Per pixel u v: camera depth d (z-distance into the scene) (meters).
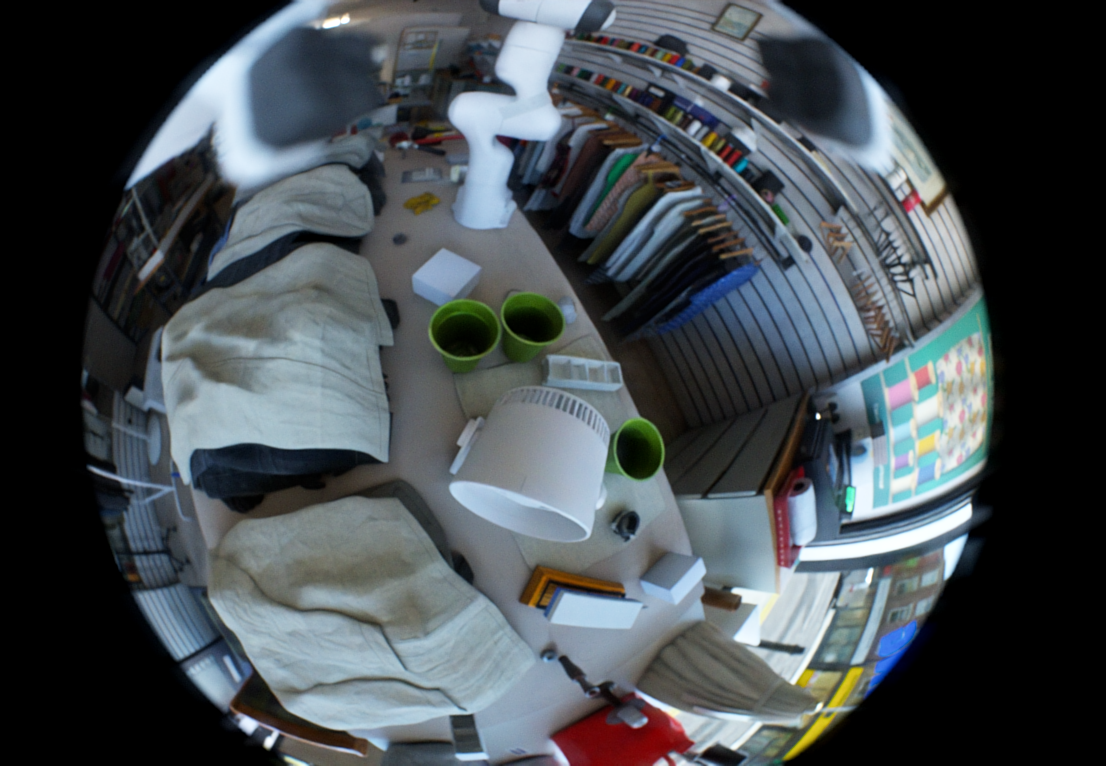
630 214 1.172
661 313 1.217
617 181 1.052
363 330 0.325
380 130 0.671
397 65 1.576
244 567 0.133
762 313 1.017
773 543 0.439
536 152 1.420
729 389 1.354
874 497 0.371
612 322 1.808
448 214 0.630
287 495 0.303
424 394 0.461
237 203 0.266
